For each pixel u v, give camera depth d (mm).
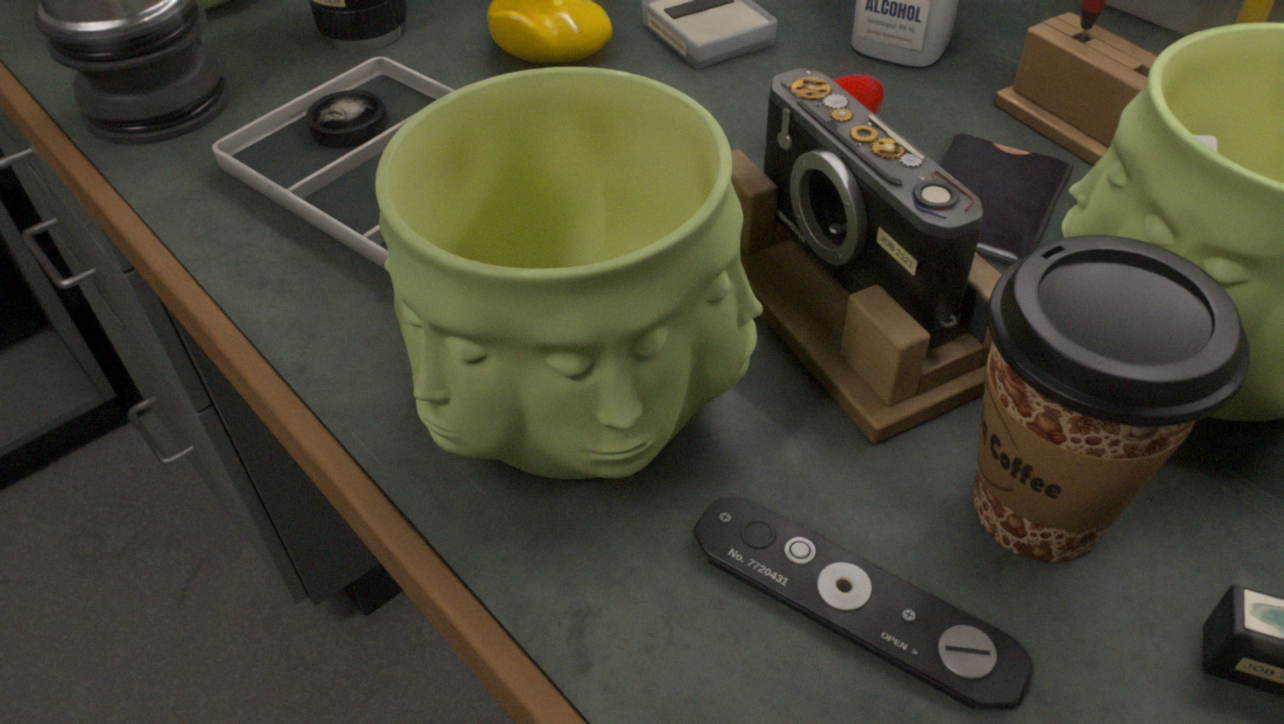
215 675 1309
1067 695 371
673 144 428
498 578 408
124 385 1664
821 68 672
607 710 369
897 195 423
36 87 671
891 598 392
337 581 1275
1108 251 363
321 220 550
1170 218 395
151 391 1291
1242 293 391
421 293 359
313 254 549
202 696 1290
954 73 665
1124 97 564
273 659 1323
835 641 387
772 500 432
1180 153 388
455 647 416
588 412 375
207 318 515
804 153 462
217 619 1365
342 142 605
